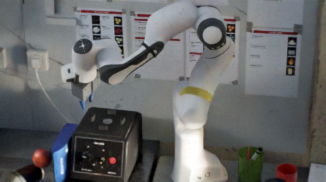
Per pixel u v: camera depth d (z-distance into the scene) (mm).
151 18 2963
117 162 3198
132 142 3256
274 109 3381
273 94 3347
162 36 2945
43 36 3403
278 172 3143
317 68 3135
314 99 3203
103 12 3302
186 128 3152
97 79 3155
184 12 2928
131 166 3279
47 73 3485
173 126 3504
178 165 3217
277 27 3204
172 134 3524
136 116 3345
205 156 3221
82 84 3100
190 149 3162
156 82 3416
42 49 3433
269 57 3271
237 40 3259
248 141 3476
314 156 3320
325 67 3125
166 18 2935
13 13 3376
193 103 3022
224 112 3429
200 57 3044
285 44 3232
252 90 3354
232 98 3390
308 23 3176
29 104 3576
